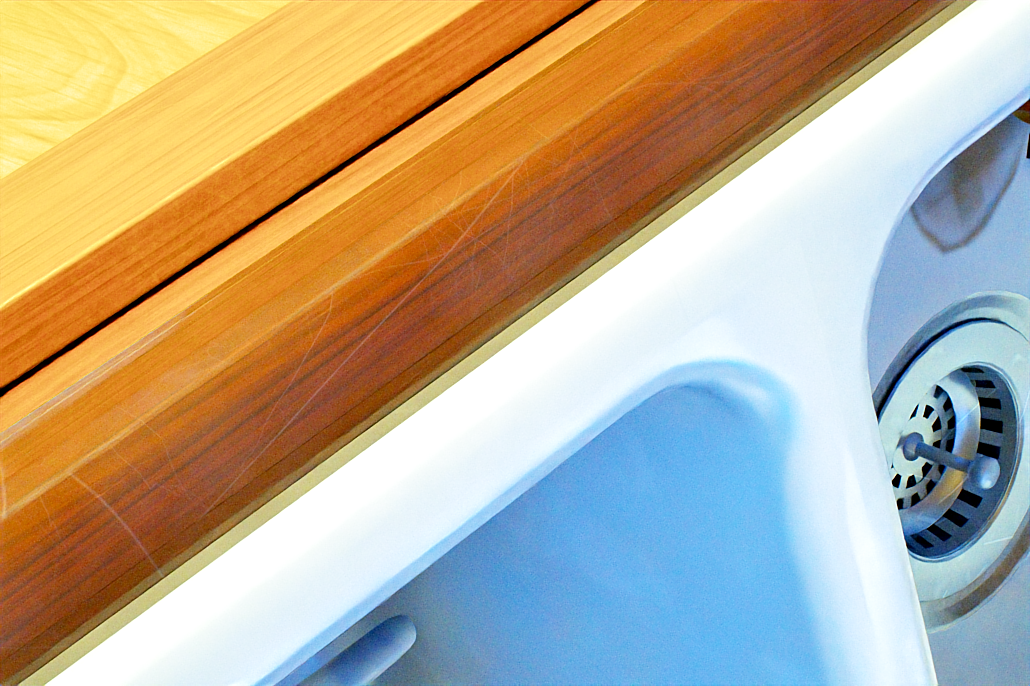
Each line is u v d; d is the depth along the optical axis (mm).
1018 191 878
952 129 525
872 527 542
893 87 512
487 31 607
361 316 443
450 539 459
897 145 514
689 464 550
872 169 511
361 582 446
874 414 534
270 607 433
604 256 480
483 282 460
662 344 482
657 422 549
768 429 521
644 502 573
